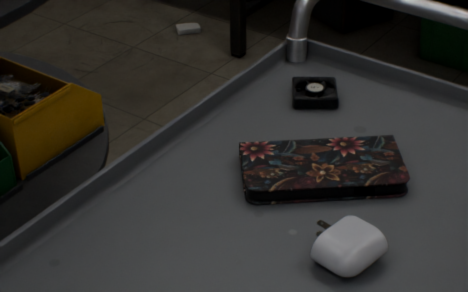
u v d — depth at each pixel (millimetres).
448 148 872
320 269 725
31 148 984
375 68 988
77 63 2807
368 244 708
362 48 2863
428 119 919
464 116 923
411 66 2756
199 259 738
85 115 1045
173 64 2788
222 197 810
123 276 721
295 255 740
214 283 713
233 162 858
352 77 997
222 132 903
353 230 719
